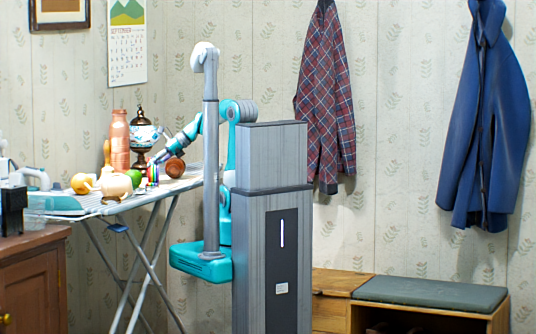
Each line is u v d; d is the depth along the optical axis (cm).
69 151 406.3
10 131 372.9
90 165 419.9
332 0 428.7
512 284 419.6
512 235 417.2
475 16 398.7
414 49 423.1
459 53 416.3
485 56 399.6
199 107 463.3
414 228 432.5
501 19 397.5
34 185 387.5
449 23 416.3
